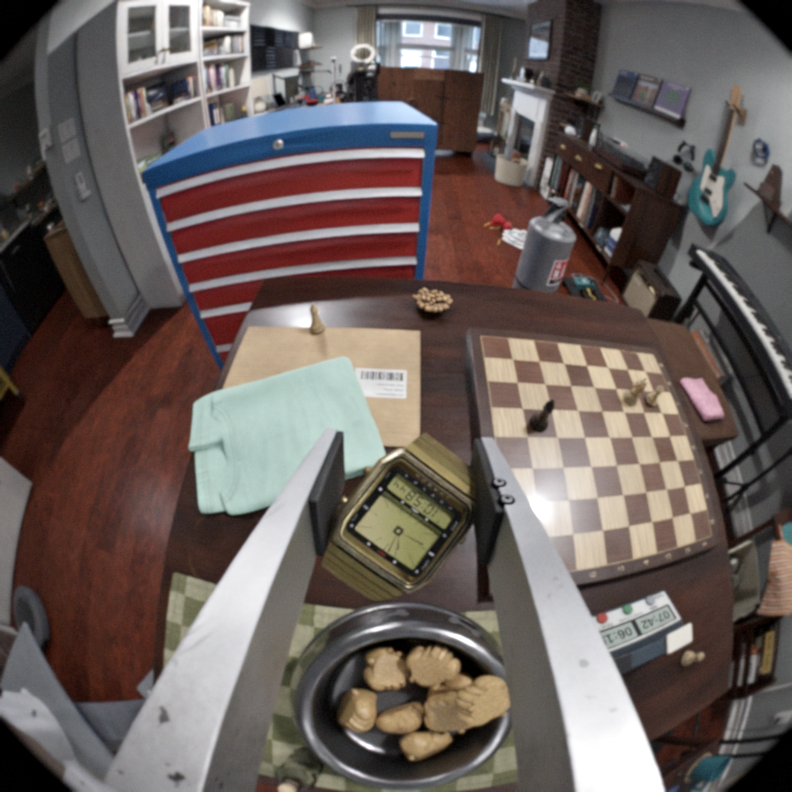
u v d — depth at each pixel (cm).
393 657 26.2
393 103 84.4
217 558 34.5
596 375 50.9
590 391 48.8
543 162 281.0
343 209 74.1
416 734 20.2
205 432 43.8
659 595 29.2
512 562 5.8
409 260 88.3
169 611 29.1
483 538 7.5
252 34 171.8
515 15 261.0
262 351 53.6
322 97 274.4
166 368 147.2
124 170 100.9
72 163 77.9
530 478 40.4
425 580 7.3
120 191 109.5
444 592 34.0
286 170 63.8
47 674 14.2
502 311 61.7
